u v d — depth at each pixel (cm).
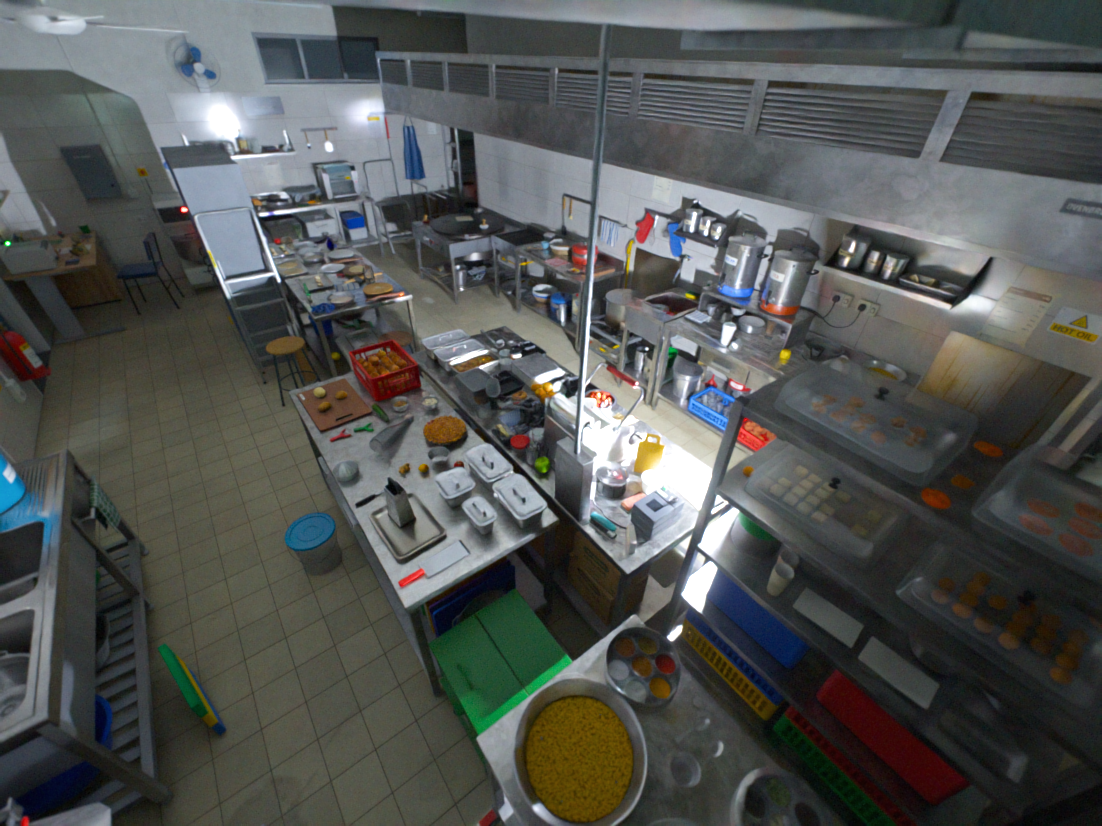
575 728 147.8
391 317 568.8
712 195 385.3
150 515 321.4
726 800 135.9
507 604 206.5
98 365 469.2
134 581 263.5
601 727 147.9
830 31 82.9
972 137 168.7
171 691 234.3
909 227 191.7
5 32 467.3
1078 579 105.5
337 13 610.1
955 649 130.9
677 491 232.7
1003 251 172.0
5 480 212.1
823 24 75.7
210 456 369.0
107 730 191.6
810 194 216.8
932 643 132.4
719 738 148.3
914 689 150.7
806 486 177.0
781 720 205.7
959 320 285.3
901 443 141.6
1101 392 223.8
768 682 194.4
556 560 271.3
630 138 285.5
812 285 347.2
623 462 248.4
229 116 596.8
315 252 493.9
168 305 580.7
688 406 397.4
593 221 141.7
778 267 329.4
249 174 637.7
